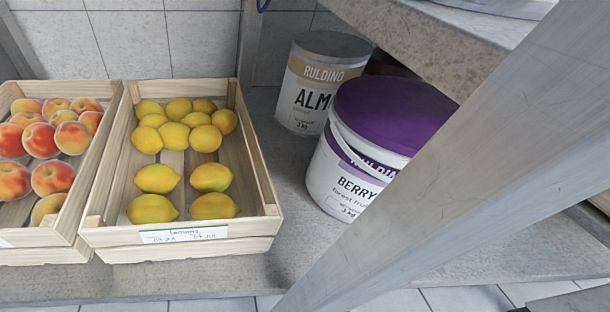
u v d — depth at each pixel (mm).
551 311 437
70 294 317
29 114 454
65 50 641
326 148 359
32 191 422
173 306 509
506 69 83
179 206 405
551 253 365
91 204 294
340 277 188
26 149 421
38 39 617
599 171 75
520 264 353
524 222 101
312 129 528
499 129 85
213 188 386
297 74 469
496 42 117
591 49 65
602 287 380
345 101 319
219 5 580
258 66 700
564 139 70
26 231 264
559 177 76
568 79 69
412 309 511
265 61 690
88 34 614
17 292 318
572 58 68
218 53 666
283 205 419
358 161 299
